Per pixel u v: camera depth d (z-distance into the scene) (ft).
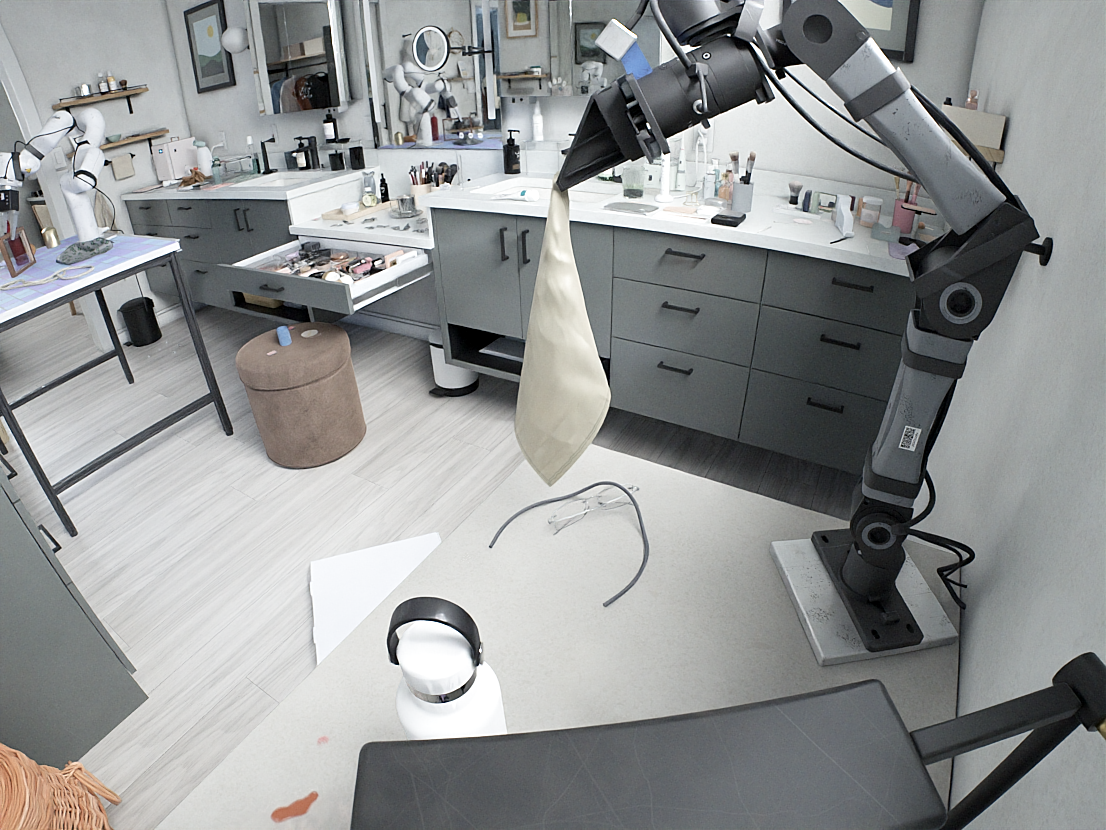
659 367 5.895
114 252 6.278
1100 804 0.840
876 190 5.522
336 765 1.695
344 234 7.249
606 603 2.226
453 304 7.006
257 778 1.637
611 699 1.896
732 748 0.574
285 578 5.601
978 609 1.892
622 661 2.023
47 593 3.436
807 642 2.039
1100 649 0.995
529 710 1.871
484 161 7.769
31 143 6.015
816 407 5.325
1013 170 2.628
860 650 1.925
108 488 6.837
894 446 1.741
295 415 6.631
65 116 6.162
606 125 1.619
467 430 7.760
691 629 2.126
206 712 4.305
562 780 0.556
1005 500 1.941
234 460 7.313
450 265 6.721
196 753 3.987
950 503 2.811
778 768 0.549
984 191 1.249
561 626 2.162
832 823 0.492
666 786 0.545
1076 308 1.566
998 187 1.384
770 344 5.261
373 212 8.045
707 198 5.585
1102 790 0.847
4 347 11.484
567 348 1.956
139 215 9.946
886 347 4.695
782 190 6.055
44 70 7.870
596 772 0.562
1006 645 1.520
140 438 6.594
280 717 1.830
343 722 1.826
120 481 6.962
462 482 6.845
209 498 6.661
